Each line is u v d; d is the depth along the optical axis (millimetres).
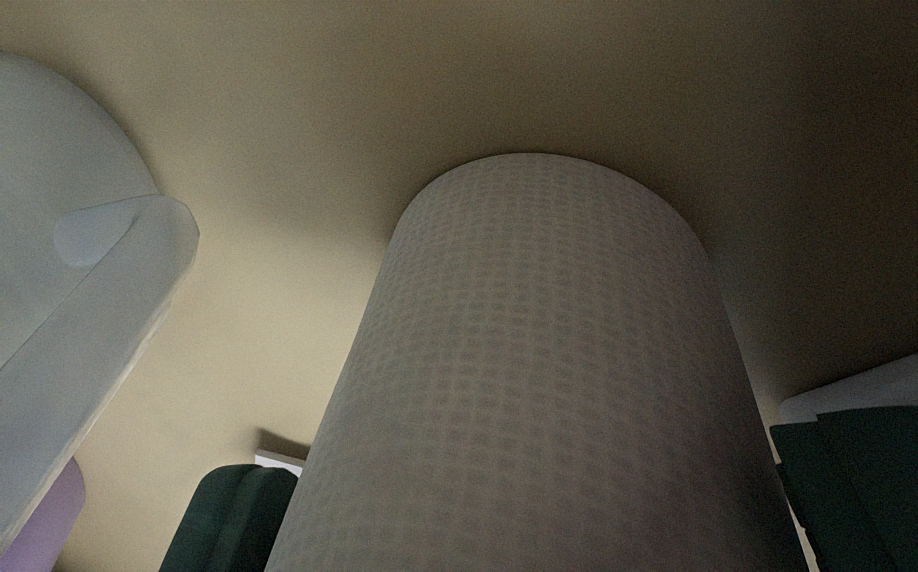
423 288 78
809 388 93
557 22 92
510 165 96
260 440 154
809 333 91
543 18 93
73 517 196
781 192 86
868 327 87
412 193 112
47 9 138
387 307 80
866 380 86
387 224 117
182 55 125
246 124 124
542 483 50
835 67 79
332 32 109
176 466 175
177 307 152
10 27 145
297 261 130
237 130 125
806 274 88
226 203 133
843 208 84
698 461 53
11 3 142
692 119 88
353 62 109
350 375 74
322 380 138
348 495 56
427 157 109
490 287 72
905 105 77
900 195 80
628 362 61
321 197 122
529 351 62
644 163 93
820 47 79
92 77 139
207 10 119
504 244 78
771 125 84
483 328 66
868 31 76
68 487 193
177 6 122
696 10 84
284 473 81
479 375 61
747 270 92
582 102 94
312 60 112
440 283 77
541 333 64
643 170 93
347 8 106
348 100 112
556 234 78
